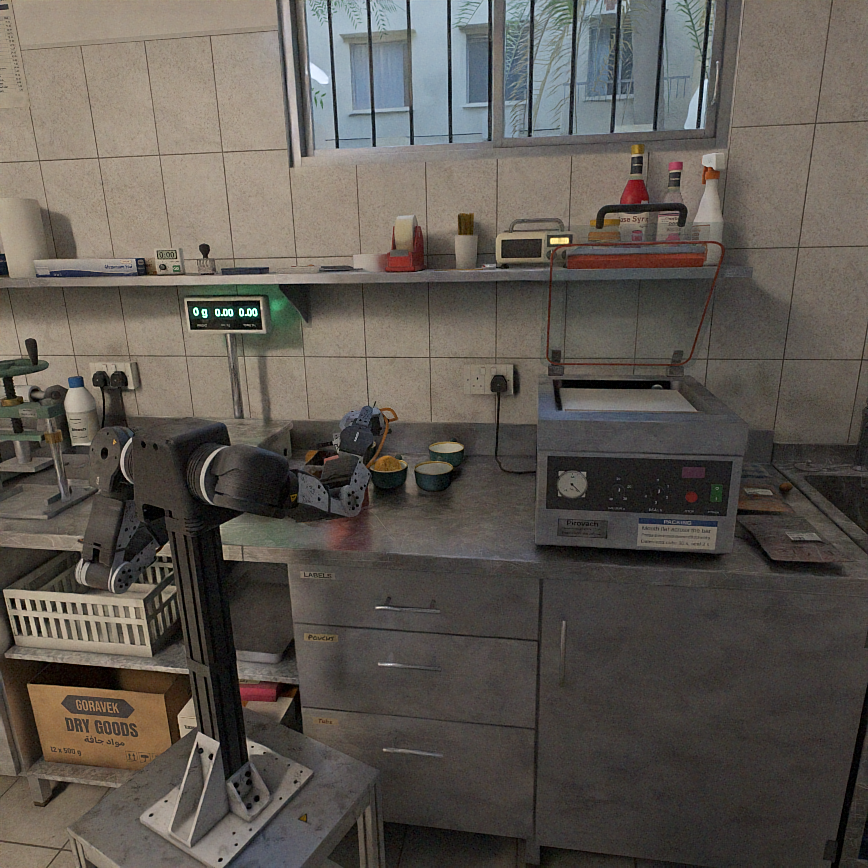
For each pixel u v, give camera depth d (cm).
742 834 142.4
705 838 144.2
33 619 166.5
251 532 145.3
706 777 139.7
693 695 134.5
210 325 185.6
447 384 193.7
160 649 167.1
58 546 147.1
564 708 140.4
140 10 177.4
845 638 125.7
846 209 164.0
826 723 131.5
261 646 167.2
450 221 180.2
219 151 184.8
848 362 174.2
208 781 116.4
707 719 135.6
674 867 160.3
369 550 135.3
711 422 120.0
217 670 114.7
